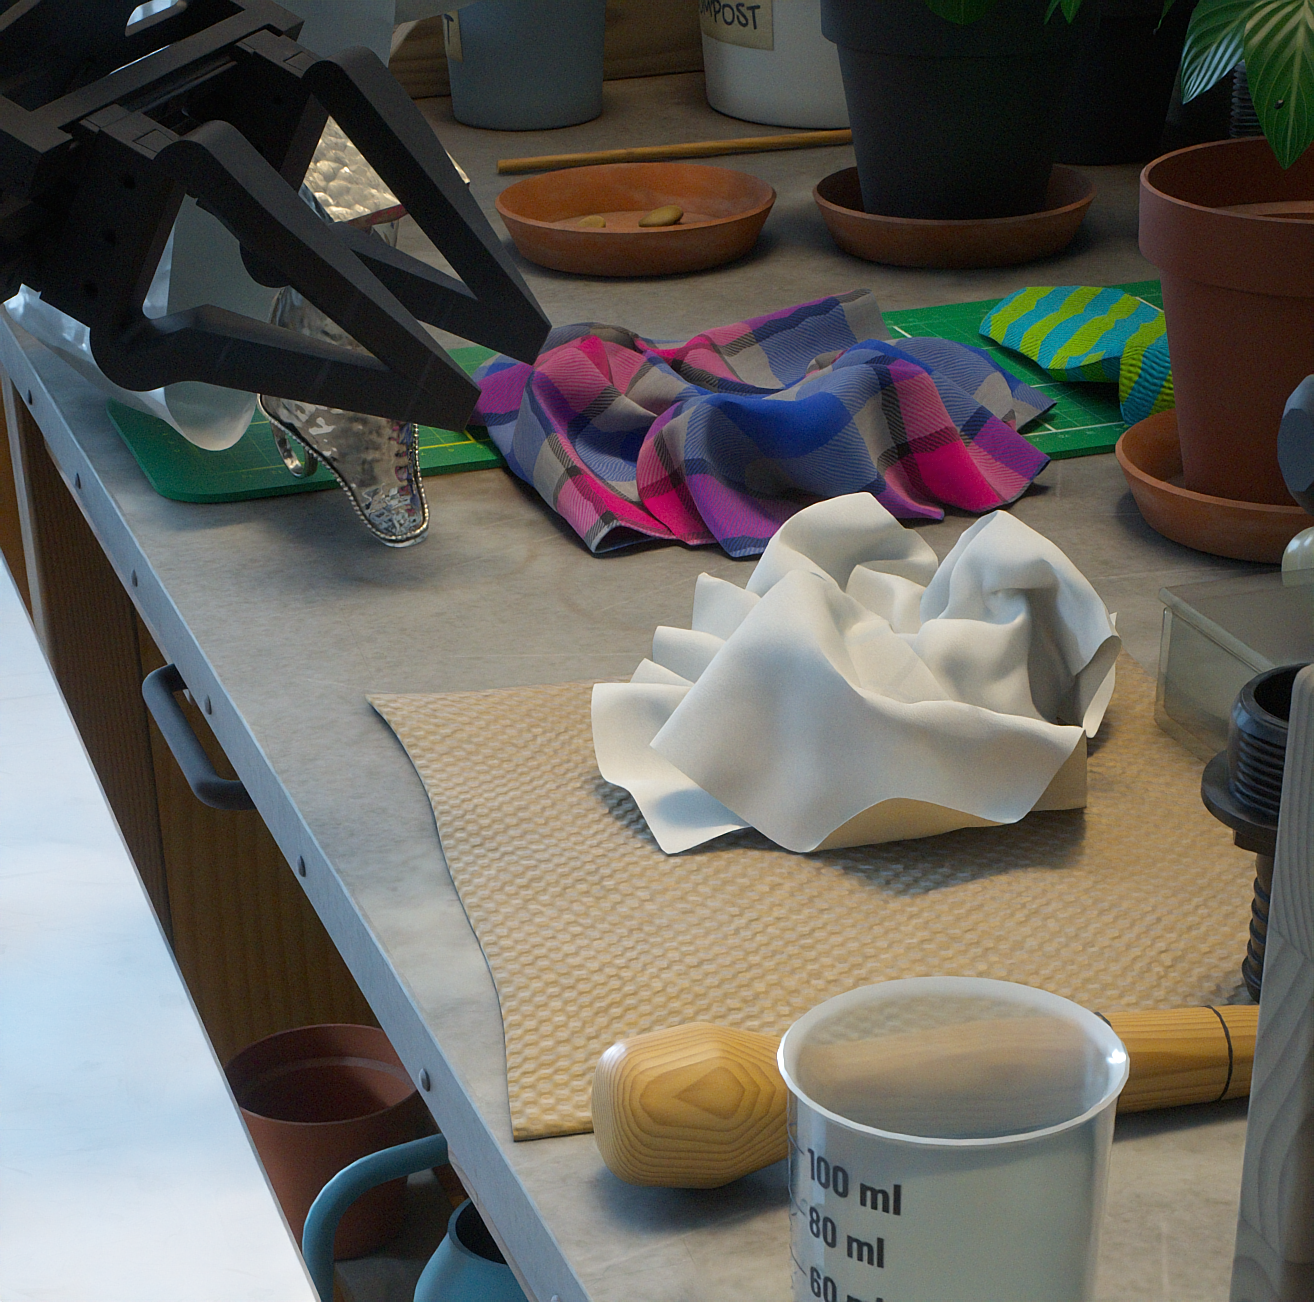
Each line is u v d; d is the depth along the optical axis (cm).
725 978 67.9
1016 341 107.5
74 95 60.7
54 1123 68.6
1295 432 43.4
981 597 76.5
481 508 96.6
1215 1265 57.6
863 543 82.2
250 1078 163.5
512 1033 66.0
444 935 70.6
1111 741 78.8
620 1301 57.1
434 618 88.3
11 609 97.0
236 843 174.2
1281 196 93.5
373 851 74.7
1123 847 73.3
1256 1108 42.8
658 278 119.8
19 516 153.6
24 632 95.2
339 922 74.2
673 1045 58.9
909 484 94.9
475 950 69.9
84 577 152.0
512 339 67.9
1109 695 78.6
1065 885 71.4
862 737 71.7
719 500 92.0
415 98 149.8
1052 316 109.3
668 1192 60.5
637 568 91.4
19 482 150.6
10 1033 72.3
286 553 93.5
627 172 127.5
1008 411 98.9
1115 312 109.7
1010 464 96.0
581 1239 59.1
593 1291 57.5
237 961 178.1
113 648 154.4
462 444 101.1
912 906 70.9
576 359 97.6
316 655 86.1
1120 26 129.6
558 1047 65.4
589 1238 59.1
